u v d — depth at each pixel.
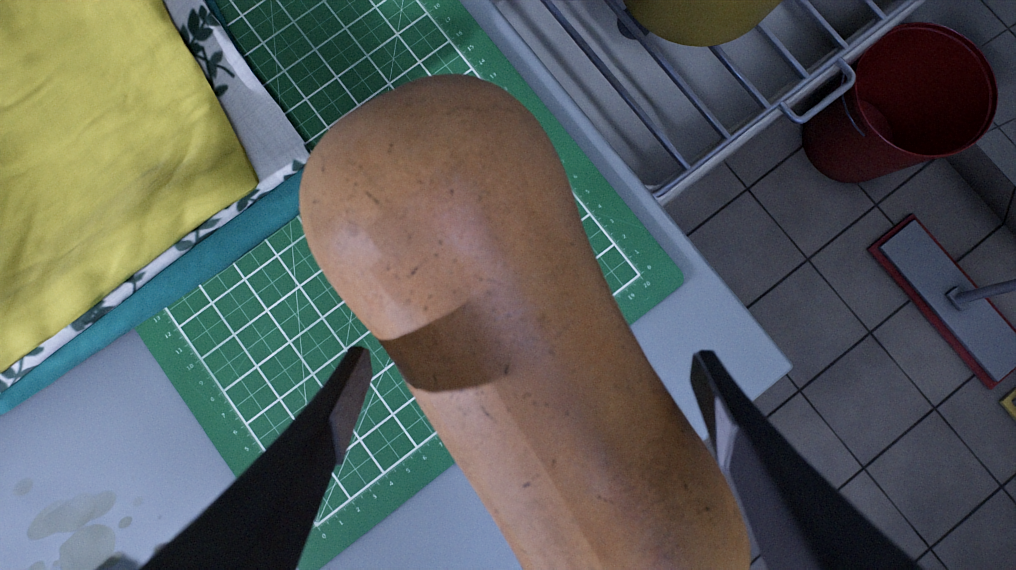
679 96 1.030
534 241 0.115
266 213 0.380
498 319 0.113
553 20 1.050
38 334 0.348
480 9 0.418
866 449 1.260
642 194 0.399
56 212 0.378
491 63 0.409
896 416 1.269
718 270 1.313
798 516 0.087
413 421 0.377
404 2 0.416
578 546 0.115
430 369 0.119
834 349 1.288
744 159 1.346
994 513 1.242
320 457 0.107
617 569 0.113
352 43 0.412
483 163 0.111
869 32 0.796
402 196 0.109
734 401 0.114
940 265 1.290
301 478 0.098
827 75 0.829
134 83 0.380
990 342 1.267
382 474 0.373
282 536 0.090
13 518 0.373
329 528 0.369
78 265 0.344
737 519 0.123
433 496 0.374
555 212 0.119
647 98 1.030
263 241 0.393
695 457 0.121
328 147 0.117
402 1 0.416
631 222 0.394
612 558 0.113
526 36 1.046
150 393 0.383
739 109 1.026
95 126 0.382
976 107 1.138
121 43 0.381
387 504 0.370
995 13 1.068
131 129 0.378
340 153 0.114
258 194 0.372
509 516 0.122
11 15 0.394
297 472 0.098
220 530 0.085
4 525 0.372
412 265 0.112
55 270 0.352
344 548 0.367
